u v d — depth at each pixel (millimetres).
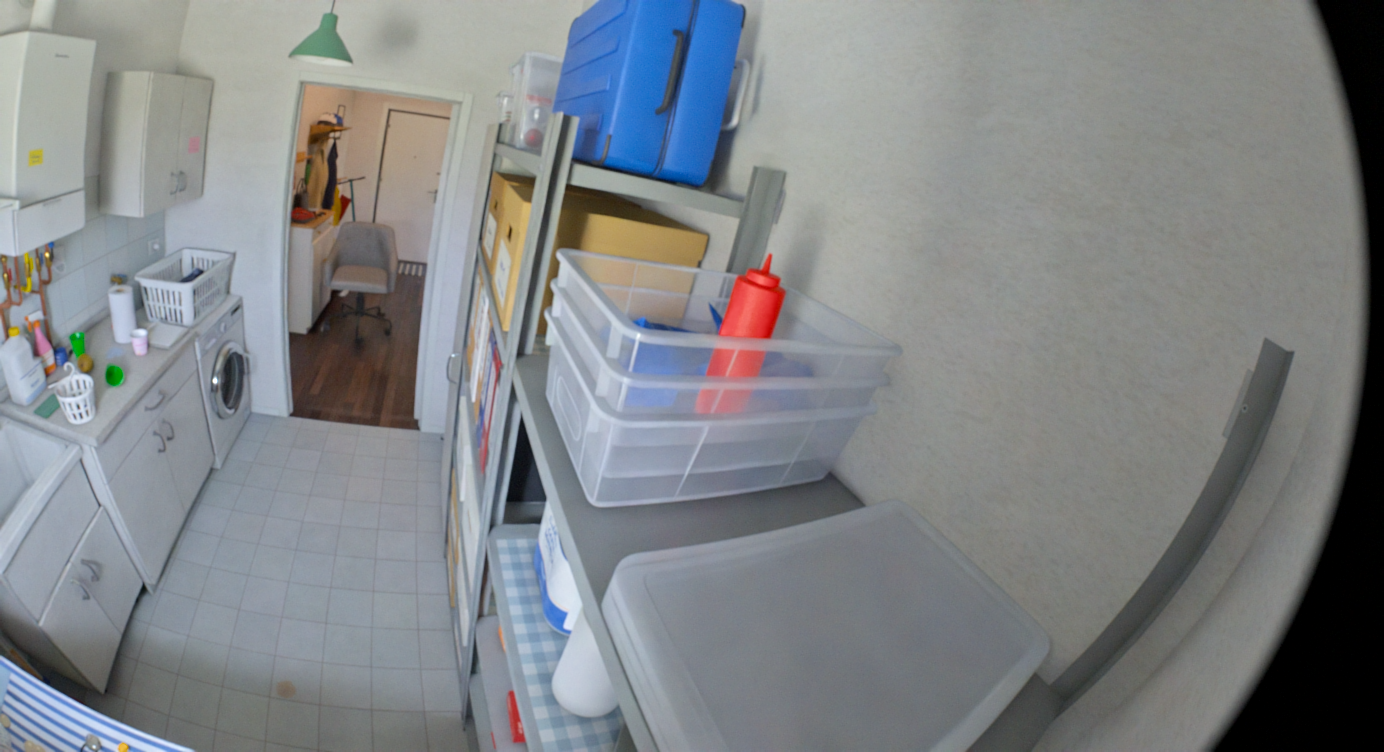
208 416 1856
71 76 793
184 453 1569
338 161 5331
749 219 786
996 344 381
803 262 703
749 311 451
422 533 2090
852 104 614
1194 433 141
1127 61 210
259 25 1877
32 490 598
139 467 1170
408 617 1589
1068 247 305
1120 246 245
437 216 2646
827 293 646
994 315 388
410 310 4801
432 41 2203
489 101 2398
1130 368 225
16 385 753
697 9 674
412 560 1904
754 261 797
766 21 824
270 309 2393
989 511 344
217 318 1962
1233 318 116
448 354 2806
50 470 703
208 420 1860
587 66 876
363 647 1371
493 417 953
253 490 1944
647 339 513
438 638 1531
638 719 225
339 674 1211
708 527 432
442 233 2550
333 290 4796
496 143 1444
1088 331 276
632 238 897
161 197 1604
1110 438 232
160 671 819
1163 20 151
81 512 810
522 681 531
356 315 4009
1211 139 130
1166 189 191
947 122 455
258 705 929
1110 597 170
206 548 1479
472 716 1159
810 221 695
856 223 603
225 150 2038
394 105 5659
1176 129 170
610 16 757
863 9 579
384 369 3542
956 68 434
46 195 807
